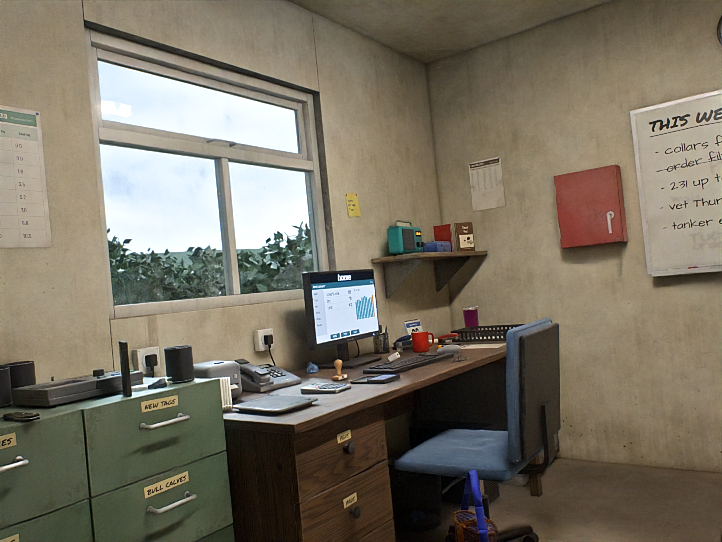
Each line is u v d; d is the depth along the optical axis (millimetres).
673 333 3069
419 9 3071
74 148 1941
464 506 1915
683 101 2986
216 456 1659
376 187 3289
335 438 1741
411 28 3292
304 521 1610
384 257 3131
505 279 3596
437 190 3832
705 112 2936
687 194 2996
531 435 1964
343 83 3136
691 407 3033
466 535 1779
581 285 3333
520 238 3532
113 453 1423
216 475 1654
